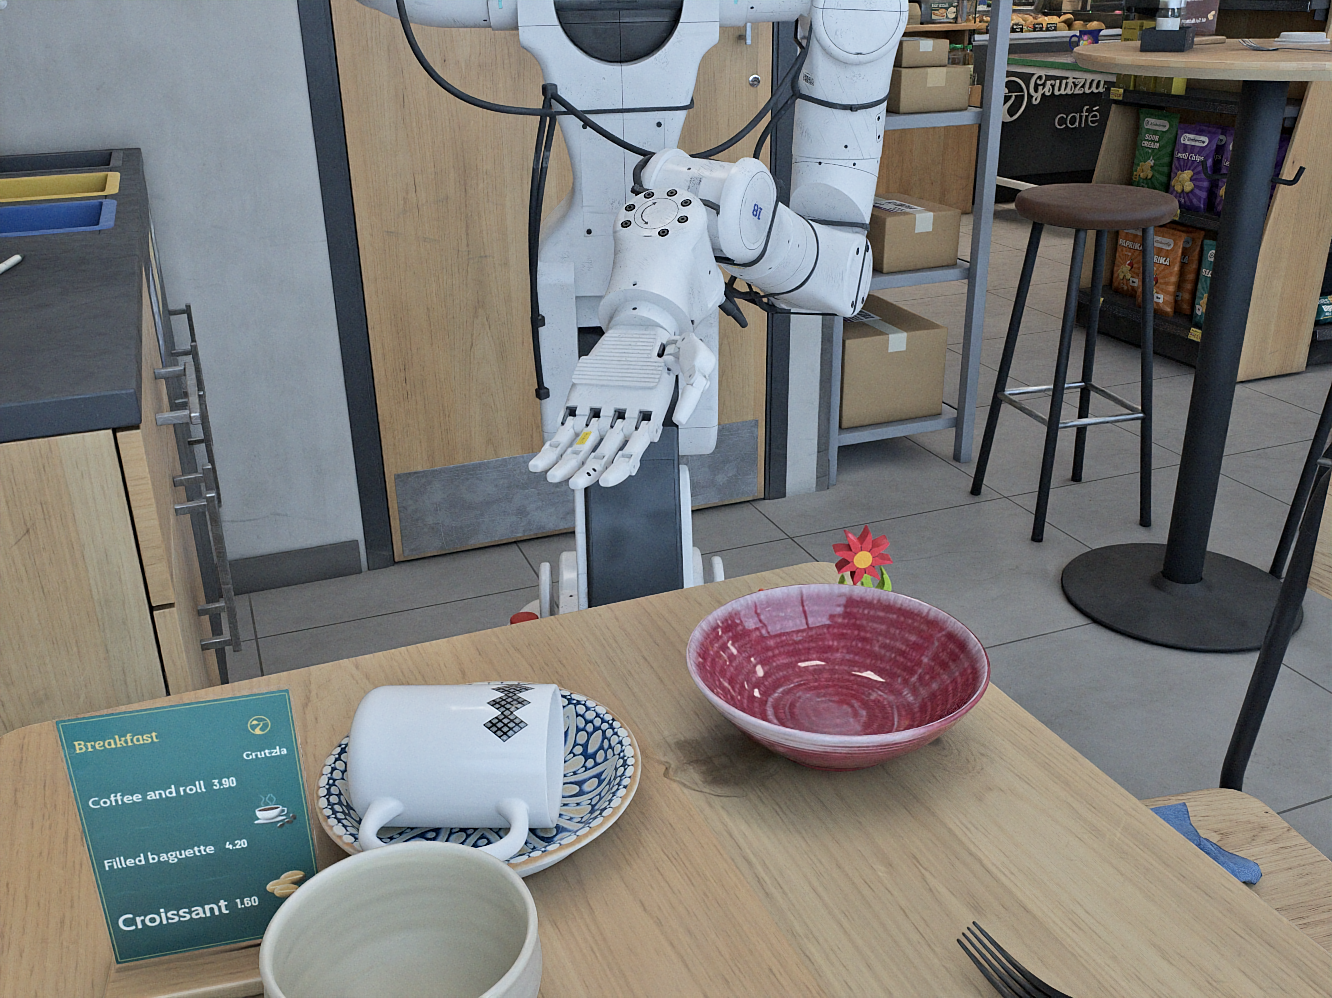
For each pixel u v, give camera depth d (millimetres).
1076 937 657
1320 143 3581
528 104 2484
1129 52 2098
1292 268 3722
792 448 3026
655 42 1186
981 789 776
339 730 848
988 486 3113
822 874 705
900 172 6292
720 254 1065
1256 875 1094
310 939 589
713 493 2988
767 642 878
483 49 2413
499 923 608
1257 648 2346
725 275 2786
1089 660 2328
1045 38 6526
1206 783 1973
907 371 3172
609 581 1357
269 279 2424
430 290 2550
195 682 1090
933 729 730
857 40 1176
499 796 695
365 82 2356
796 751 745
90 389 915
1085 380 2991
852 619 889
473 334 2619
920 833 737
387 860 608
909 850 723
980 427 3511
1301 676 2264
